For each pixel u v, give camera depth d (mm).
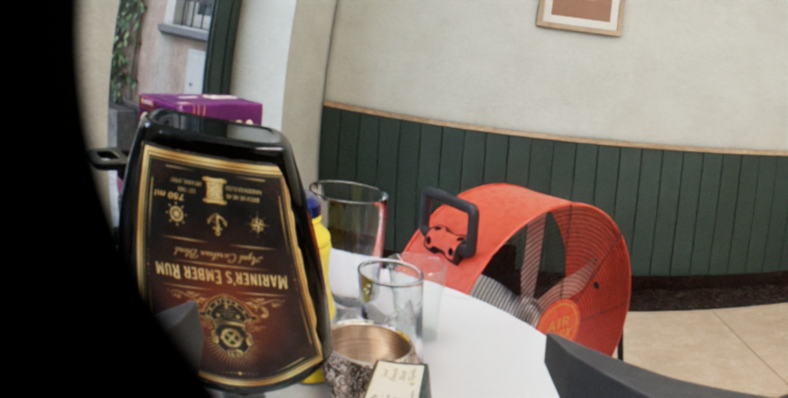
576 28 2459
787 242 2577
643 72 2531
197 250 139
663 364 1545
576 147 2398
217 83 1511
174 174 138
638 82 2519
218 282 143
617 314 1219
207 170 151
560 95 2425
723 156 2556
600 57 2492
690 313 2075
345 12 2226
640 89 2517
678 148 2503
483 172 2292
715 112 2589
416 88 2269
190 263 135
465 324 451
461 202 883
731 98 2619
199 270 137
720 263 2477
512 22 2417
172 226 132
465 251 851
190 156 145
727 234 2507
